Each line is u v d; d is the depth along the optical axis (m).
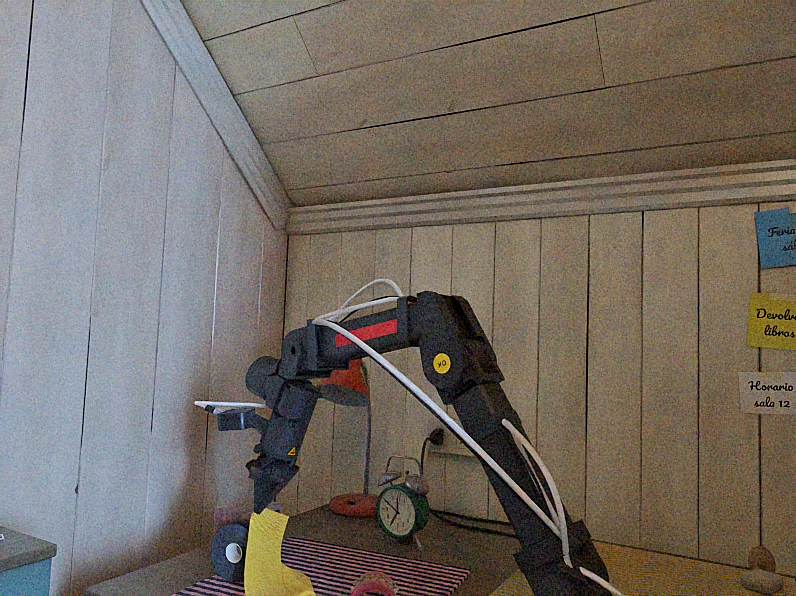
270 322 1.646
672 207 1.222
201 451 1.437
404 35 1.235
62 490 1.147
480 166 1.385
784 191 1.125
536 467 0.688
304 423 0.899
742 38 1.024
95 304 1.205
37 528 1.106
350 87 1.365
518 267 1.376
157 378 1.330
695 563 1.079
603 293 1.282
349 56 1.313
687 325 1.199
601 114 1.201
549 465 1.307
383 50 1.274
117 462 1.246
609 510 1.241
